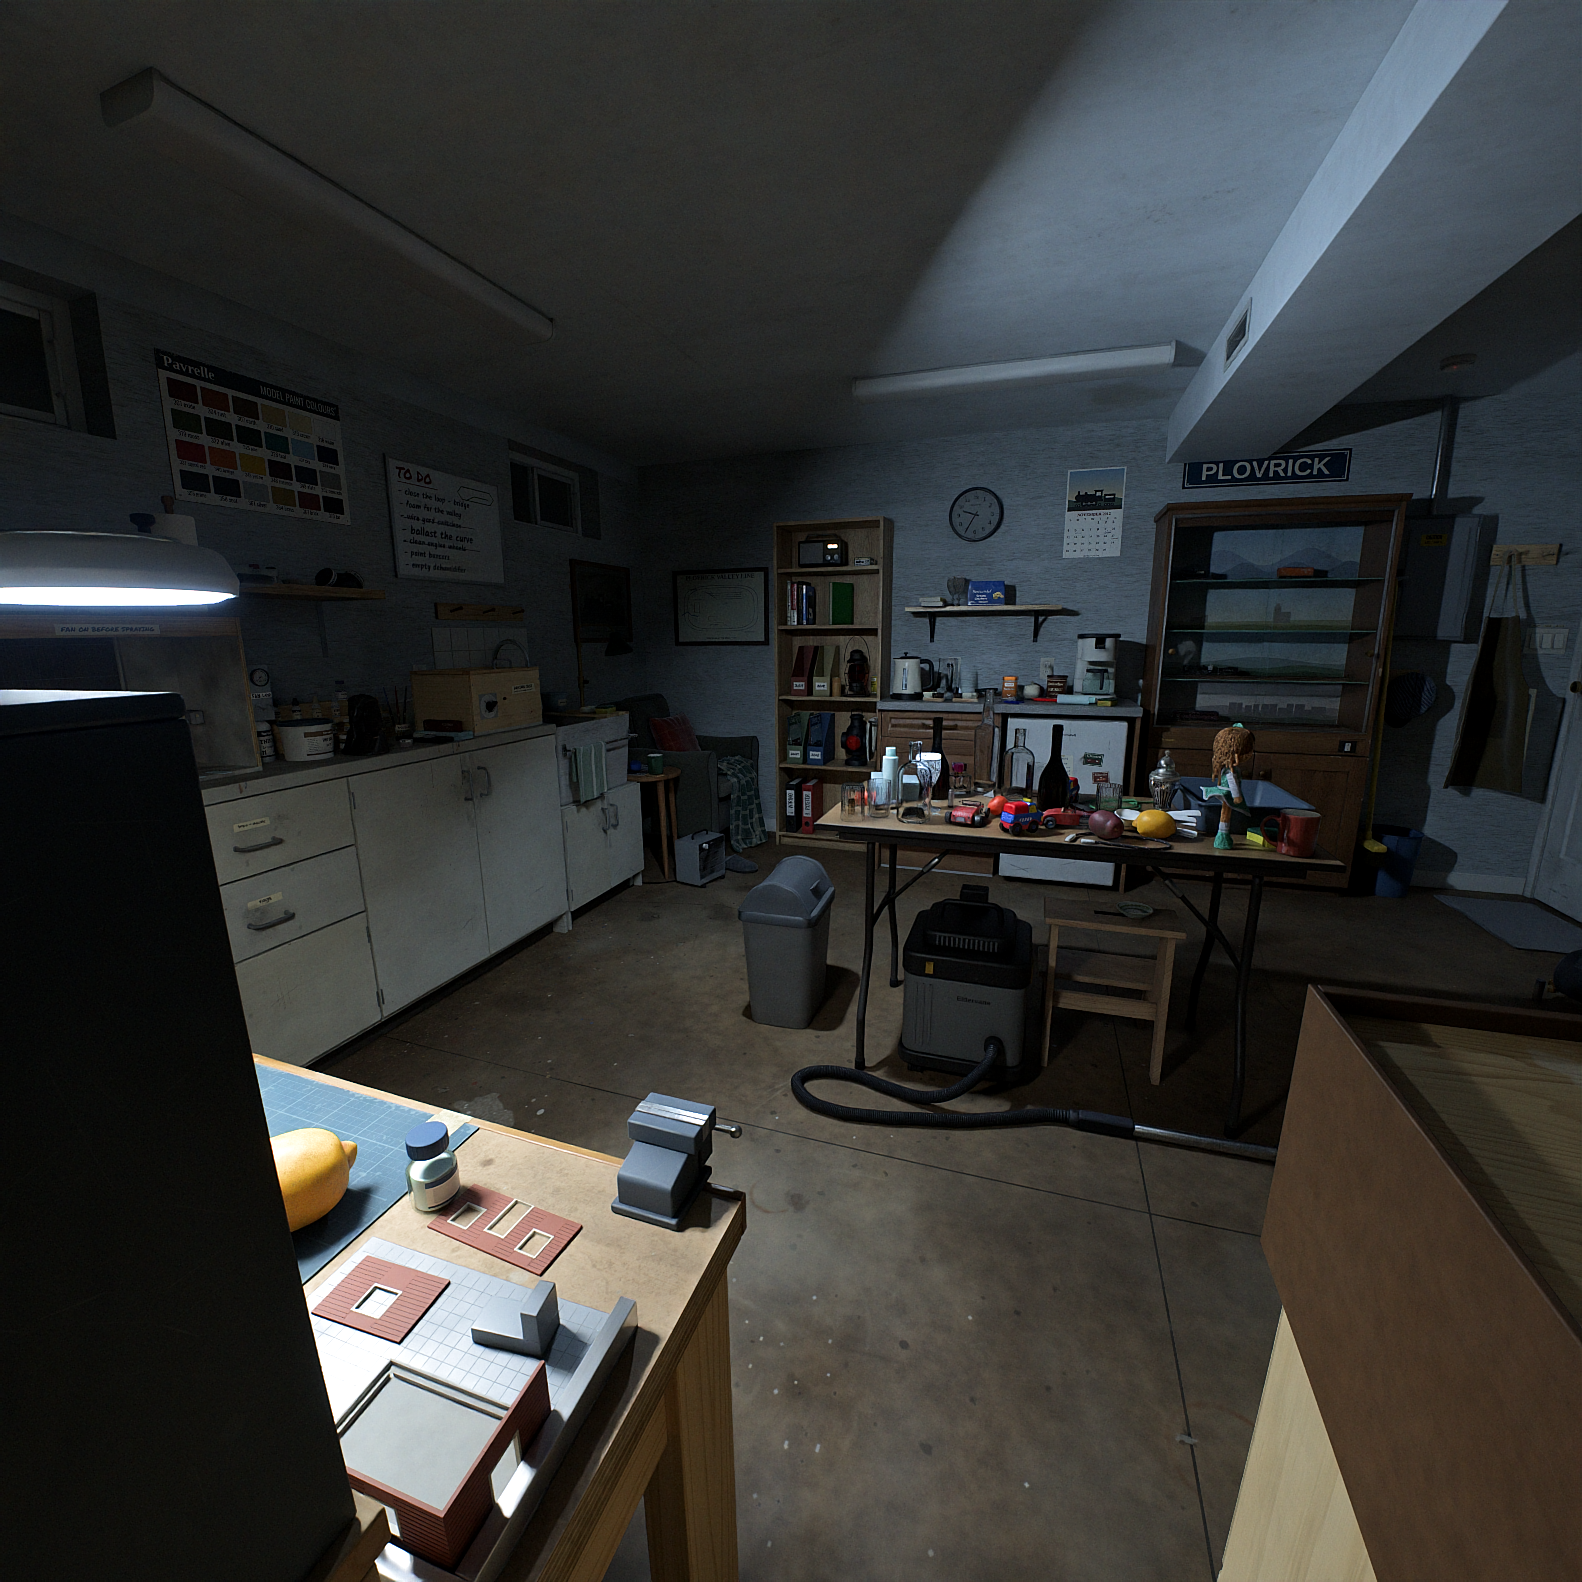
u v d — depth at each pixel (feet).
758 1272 4.527
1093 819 5.629
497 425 10.657
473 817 8.020
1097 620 12.207
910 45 4.059
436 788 7.481
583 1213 1.825
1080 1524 3.140
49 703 0.512
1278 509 10.018
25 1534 0.506
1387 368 8.968
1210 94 4.393
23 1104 0.506
